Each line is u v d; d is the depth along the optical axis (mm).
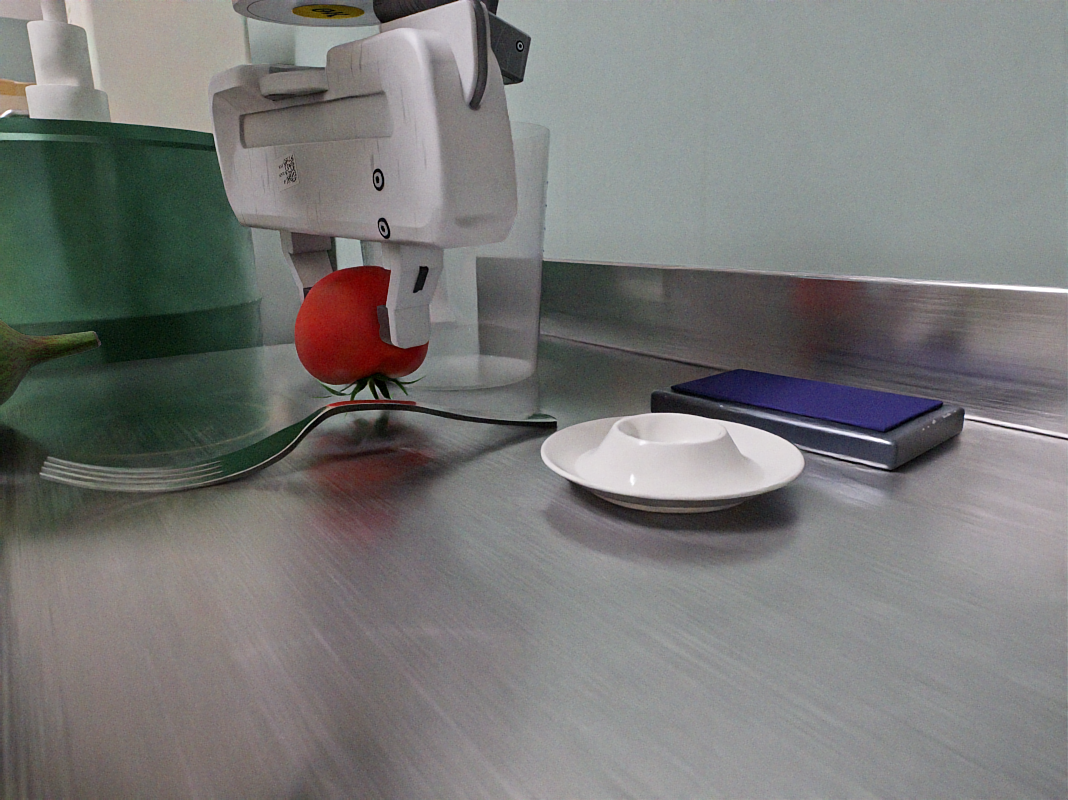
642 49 478
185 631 160
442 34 247
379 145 267
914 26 339
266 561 192
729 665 145
